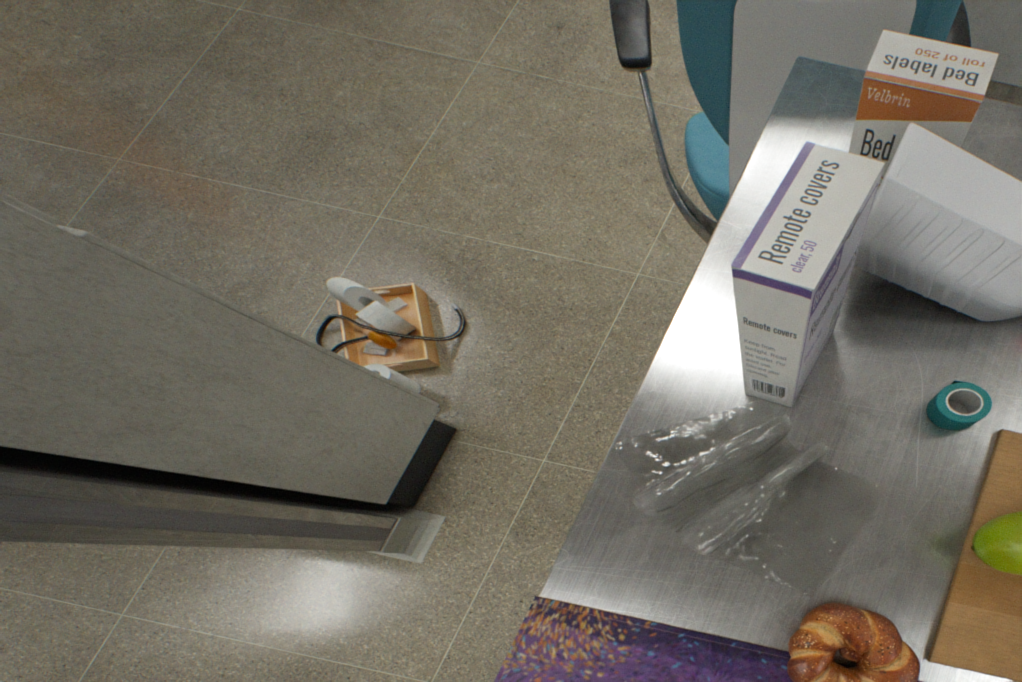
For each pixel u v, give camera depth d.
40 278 0.501
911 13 0.441
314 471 0.863
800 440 0.295
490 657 1.091
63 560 1.092
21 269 0.487
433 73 1.373
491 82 1.375
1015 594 0.278
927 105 0.232
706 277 0.313
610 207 1.317
